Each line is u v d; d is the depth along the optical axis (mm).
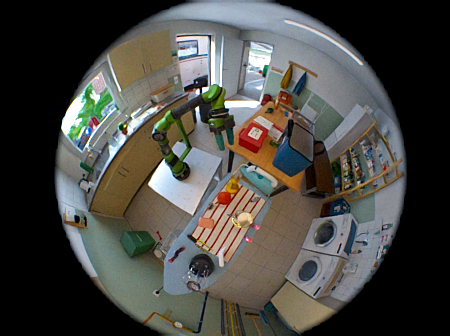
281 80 1757
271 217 1409
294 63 1112
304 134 686
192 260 410
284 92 1926
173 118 314
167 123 327
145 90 856
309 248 986
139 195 1348
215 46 1016
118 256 370
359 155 978
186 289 325
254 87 3437
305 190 1627
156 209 1306
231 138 408
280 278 935
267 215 1420
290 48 786
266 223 1369
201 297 657
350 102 798
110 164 633
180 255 449
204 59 2122
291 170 670
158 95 976
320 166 1358
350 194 1067
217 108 303
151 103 1008
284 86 1813
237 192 652
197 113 2278
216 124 318
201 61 2127
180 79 1247
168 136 1430
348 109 979
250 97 2871
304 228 1328
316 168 1328
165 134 374
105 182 622
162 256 990
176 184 803
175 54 706
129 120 911
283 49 910
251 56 4532
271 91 2221
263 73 4584
